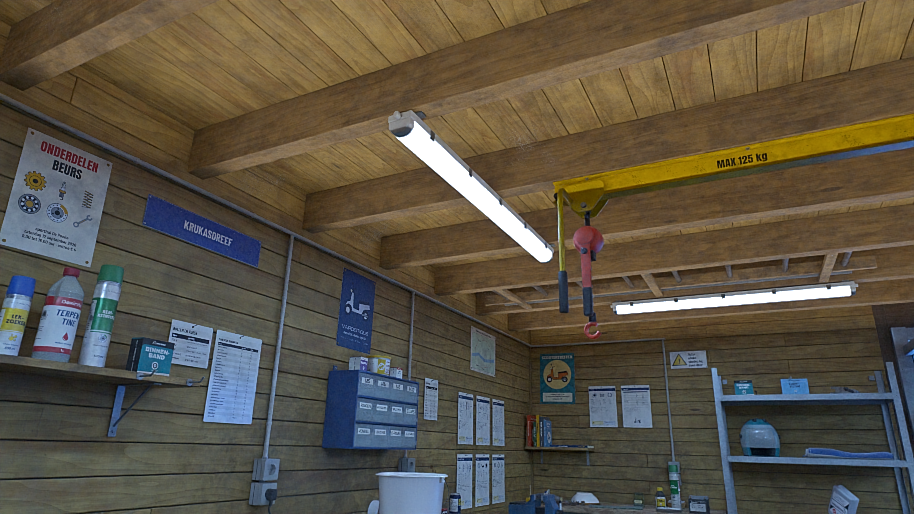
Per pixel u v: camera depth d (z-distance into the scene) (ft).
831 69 5.440
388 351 9.863
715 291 10.961
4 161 4.963
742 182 7.511
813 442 12.588
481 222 9.212
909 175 6.662
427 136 5.472
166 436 5.991
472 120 6.442
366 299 9.460
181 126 6.640
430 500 6.812
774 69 5.461
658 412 14.225
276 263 7.735
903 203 8.243
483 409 12.917
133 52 5.459
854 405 12.443
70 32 4.499
